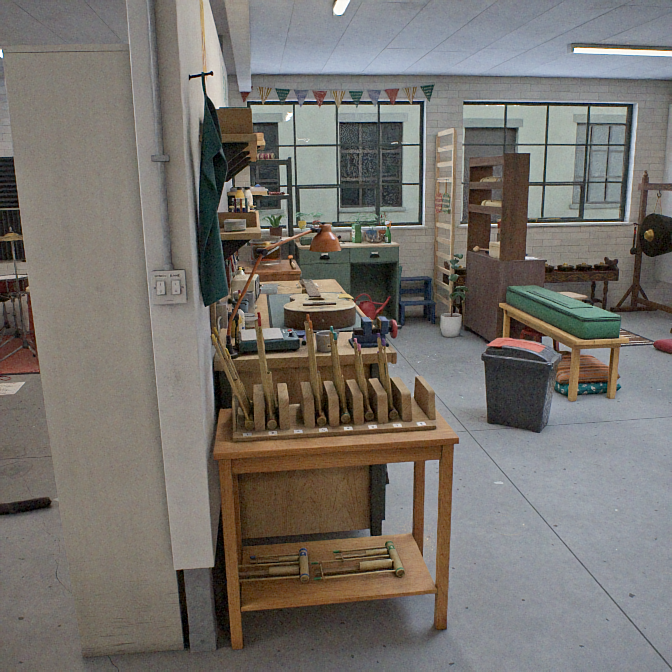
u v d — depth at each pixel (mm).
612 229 7038
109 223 1668
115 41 4610
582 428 3762
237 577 1940
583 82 6608
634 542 2554
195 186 1852
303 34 4556
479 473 3209
